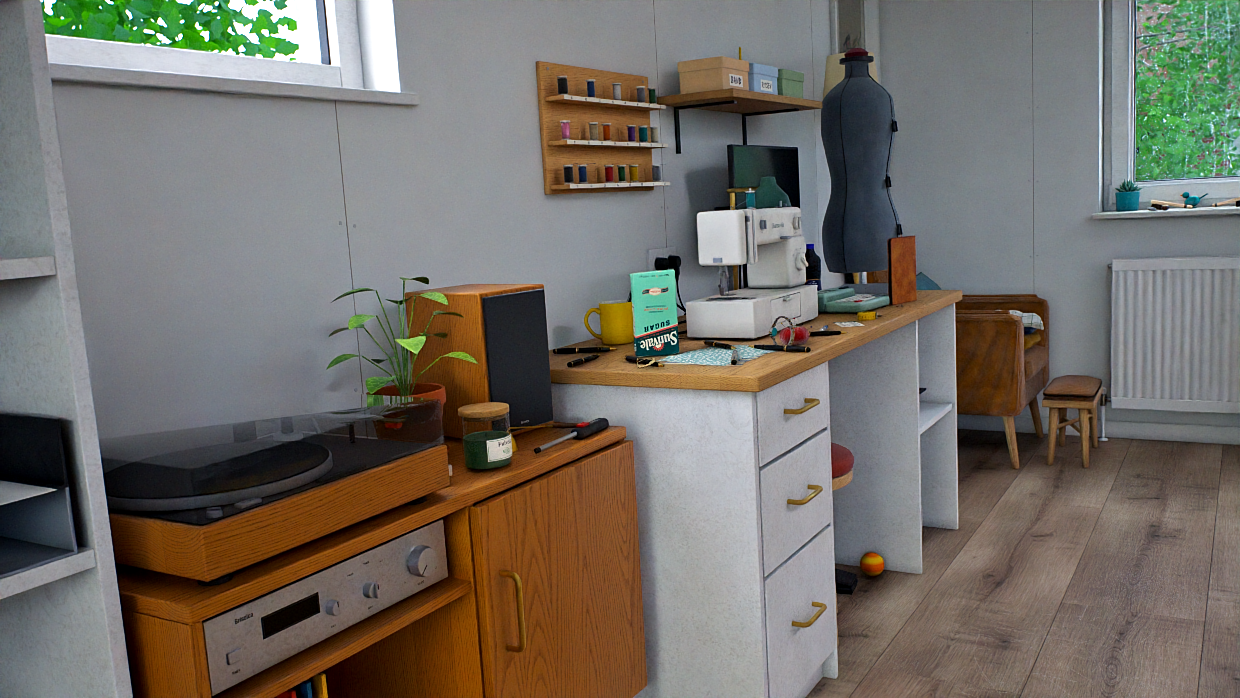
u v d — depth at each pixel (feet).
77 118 4.758
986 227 14.537
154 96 5.090
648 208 9.287
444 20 6.901
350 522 4.443
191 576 3.876
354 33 6.611
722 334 7.716
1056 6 13.668
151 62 5.397
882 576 9.545
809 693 7.396
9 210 3.689
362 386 6.331
